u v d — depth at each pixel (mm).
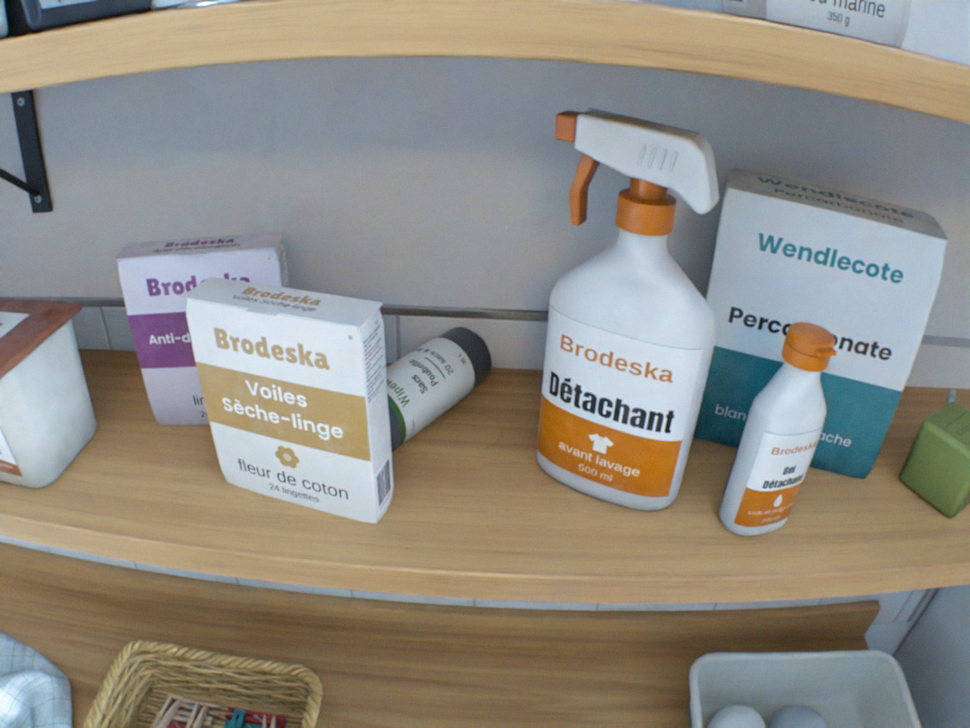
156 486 459
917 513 441
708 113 484
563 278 416
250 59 254
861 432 459
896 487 468
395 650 794
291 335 376
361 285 578
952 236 515
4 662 684
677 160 342
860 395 447
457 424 536
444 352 528
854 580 400
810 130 482
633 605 777
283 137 512
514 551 422
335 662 773
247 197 540
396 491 468
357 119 503
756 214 422
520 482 479
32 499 434
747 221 427
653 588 406
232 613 807
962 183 488
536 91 485
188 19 245
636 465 431
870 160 489
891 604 776
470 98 491
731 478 425
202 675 697
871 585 403
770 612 768
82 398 480
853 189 504
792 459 394
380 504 435
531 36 246
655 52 246
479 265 563
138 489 455
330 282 578
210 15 244
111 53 251
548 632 785
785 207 411
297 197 539
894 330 414
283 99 496
